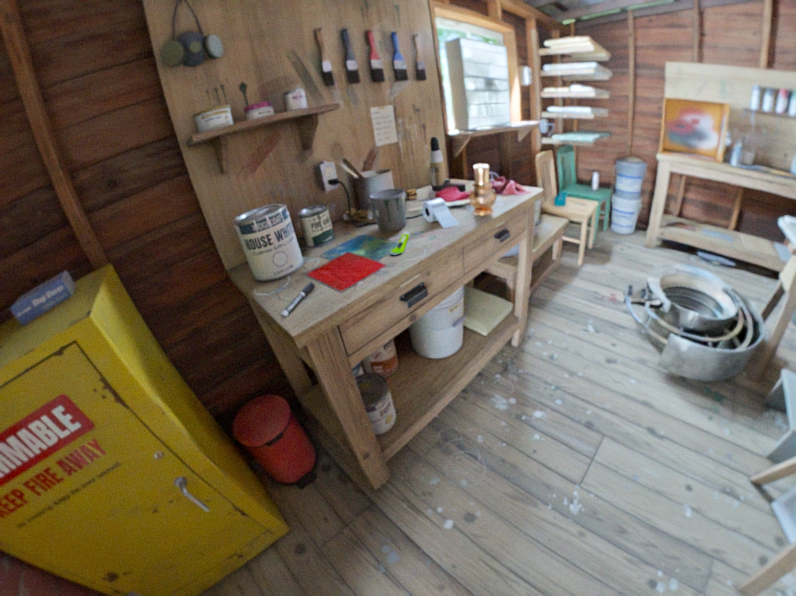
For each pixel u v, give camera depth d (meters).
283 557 0.903
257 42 0.796
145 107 0.715
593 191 2.613
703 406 1.061
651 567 0.633
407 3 1.098
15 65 0.369
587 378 1.406
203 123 0.711
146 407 0.537
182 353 1.046
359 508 1.066
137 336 0.681
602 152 2.834
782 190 1.300
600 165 2.921
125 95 0.659
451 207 1.195
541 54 1.982
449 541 0.908
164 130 0.783
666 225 2.297
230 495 0.752
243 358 1.244
